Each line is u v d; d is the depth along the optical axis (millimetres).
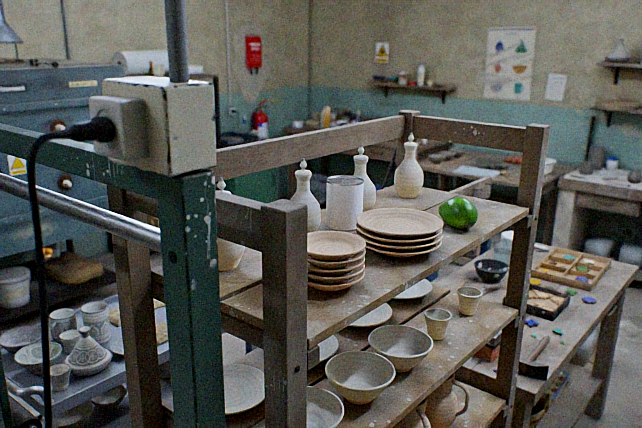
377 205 1479
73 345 1849
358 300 960
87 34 4452
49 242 3425
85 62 3681
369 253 1162
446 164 4785
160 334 1957
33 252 4467
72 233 3526
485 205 1491
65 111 3340
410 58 5666
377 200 1522
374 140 1550
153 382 1104
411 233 1129
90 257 4852
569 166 4894
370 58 5951
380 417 1118
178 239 679
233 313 934
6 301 3577
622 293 2514
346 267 995
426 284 1652
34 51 4177
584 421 2891
